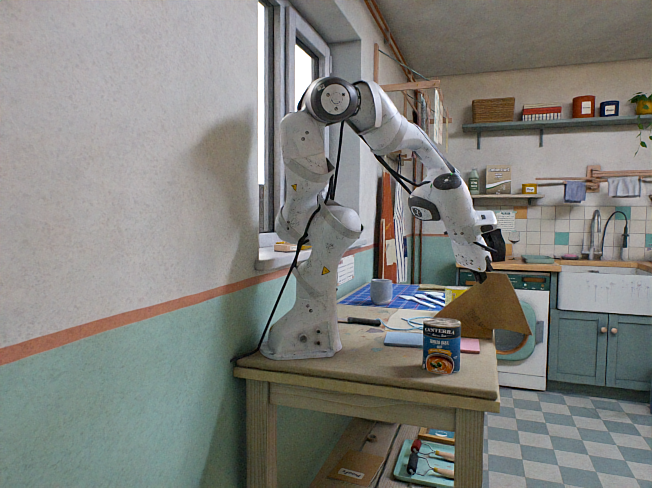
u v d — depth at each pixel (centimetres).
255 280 126.4
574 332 311.9
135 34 80.9
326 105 105.8
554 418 281.6
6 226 59.9
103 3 74.0
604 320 304.9
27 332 63.1
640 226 345.5
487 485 211.7
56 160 66.7
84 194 71.5
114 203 77.4
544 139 364.0
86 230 72.1
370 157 249.3
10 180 60.3
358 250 230.6
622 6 254.4
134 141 81.4
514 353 321.3
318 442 180.4
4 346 60.1
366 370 108.1
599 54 331.0
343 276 205.3
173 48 90.8
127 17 79.0
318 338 119.4
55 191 66.7
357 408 109.0
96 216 73.8
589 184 344.9
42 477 65.9
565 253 363.0
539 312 318.9
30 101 62.6
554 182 363.5
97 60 73.2
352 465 171.2
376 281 182.3
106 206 75.7
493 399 96.7
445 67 363.0
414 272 403.6
